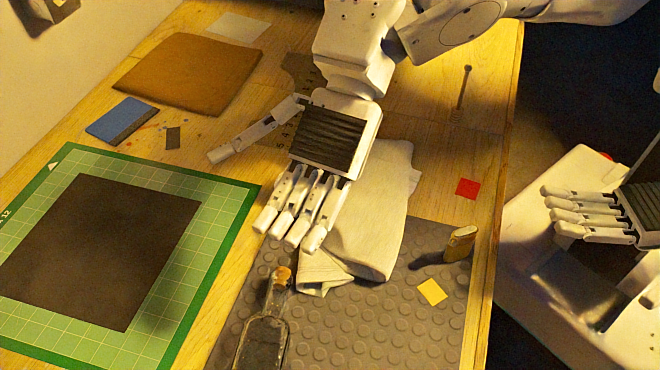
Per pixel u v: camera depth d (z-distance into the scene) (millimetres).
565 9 536
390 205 613
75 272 591
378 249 576
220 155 525
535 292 1088
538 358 1361
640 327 1027
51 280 584
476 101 806
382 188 638
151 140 745
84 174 697
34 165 710
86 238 624
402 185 647
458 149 732
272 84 836
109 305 562
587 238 512
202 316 555
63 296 570
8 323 548
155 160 717
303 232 472
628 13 557
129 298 568
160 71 839
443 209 657
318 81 841
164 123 770
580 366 1081
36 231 631
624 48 2360
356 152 479
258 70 862
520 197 1262
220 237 626
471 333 542
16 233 630
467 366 518
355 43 449
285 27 954
